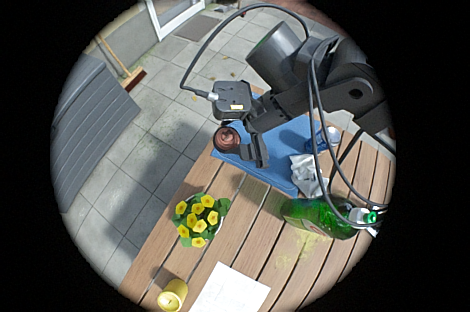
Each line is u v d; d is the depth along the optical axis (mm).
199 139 1320
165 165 1248
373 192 448
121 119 1245
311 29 1855
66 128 841
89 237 1057
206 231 331
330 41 120
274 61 154
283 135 515
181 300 306
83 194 1168
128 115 1292
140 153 1284
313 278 375
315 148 140
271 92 215
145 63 1629
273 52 147
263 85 1501
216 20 1871
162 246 410
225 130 320
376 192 448
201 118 1386
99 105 997
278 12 1977
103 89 962
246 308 355
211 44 1710
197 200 349
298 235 416
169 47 1708
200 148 1293
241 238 417
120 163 1255
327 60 161
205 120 1379
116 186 1194
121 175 1223
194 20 1881
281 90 181
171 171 1232
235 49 1676
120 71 1545
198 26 1828
